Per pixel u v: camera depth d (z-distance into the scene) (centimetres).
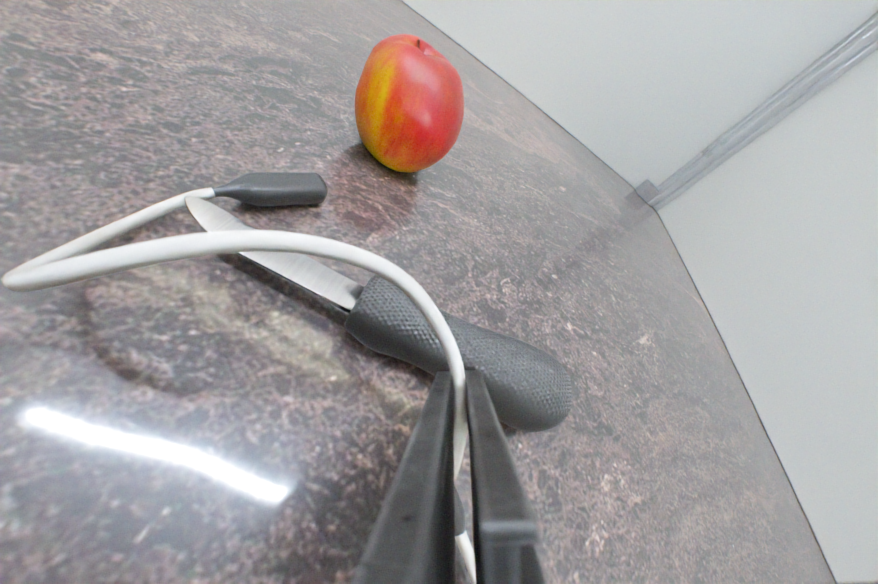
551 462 14.3
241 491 8.3
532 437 14.5
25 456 6.6
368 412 11.3
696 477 19.9
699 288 45.0
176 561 7.0
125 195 10.6
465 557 9.7
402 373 12.8
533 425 12.3
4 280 5.4
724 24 40.1
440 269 17.3
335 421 10.5
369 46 29.1
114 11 14.8
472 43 47.7
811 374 29.9
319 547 8.5
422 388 12.9
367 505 9.7
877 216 30.4
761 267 38.6
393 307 11.1
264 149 15.2
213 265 11.0
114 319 8.7
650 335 27.5
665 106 48.8
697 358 30.9
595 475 15.3
